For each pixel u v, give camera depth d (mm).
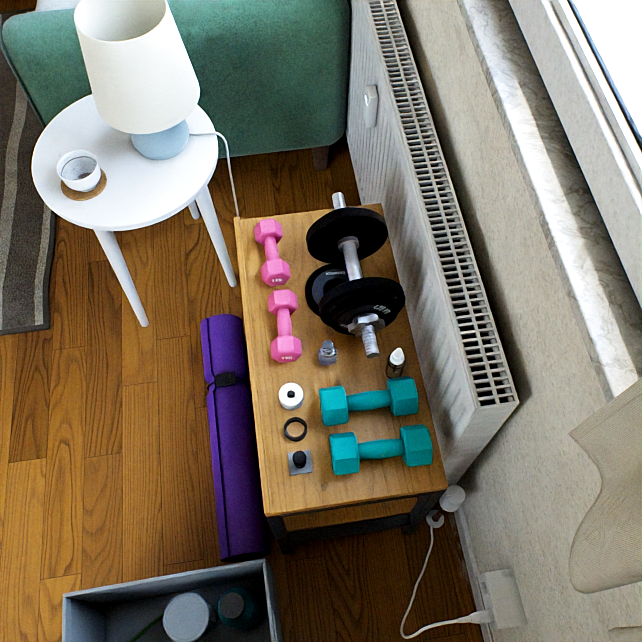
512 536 1174
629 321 718
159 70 1205
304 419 1159
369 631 1448
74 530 1552
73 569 1511
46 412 1692
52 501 1585
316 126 1812
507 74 899
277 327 1245
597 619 861
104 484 1603
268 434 1146
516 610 1163
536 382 963
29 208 1992
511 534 1178
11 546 1536
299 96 1704
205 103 1681
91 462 1629
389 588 1489
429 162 1177
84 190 1368
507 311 1045
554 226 779
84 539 1543
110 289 1865
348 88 1769
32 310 1825
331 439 1079
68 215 1372
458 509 1513
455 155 1211
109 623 1450
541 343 925
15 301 1838
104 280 1879
